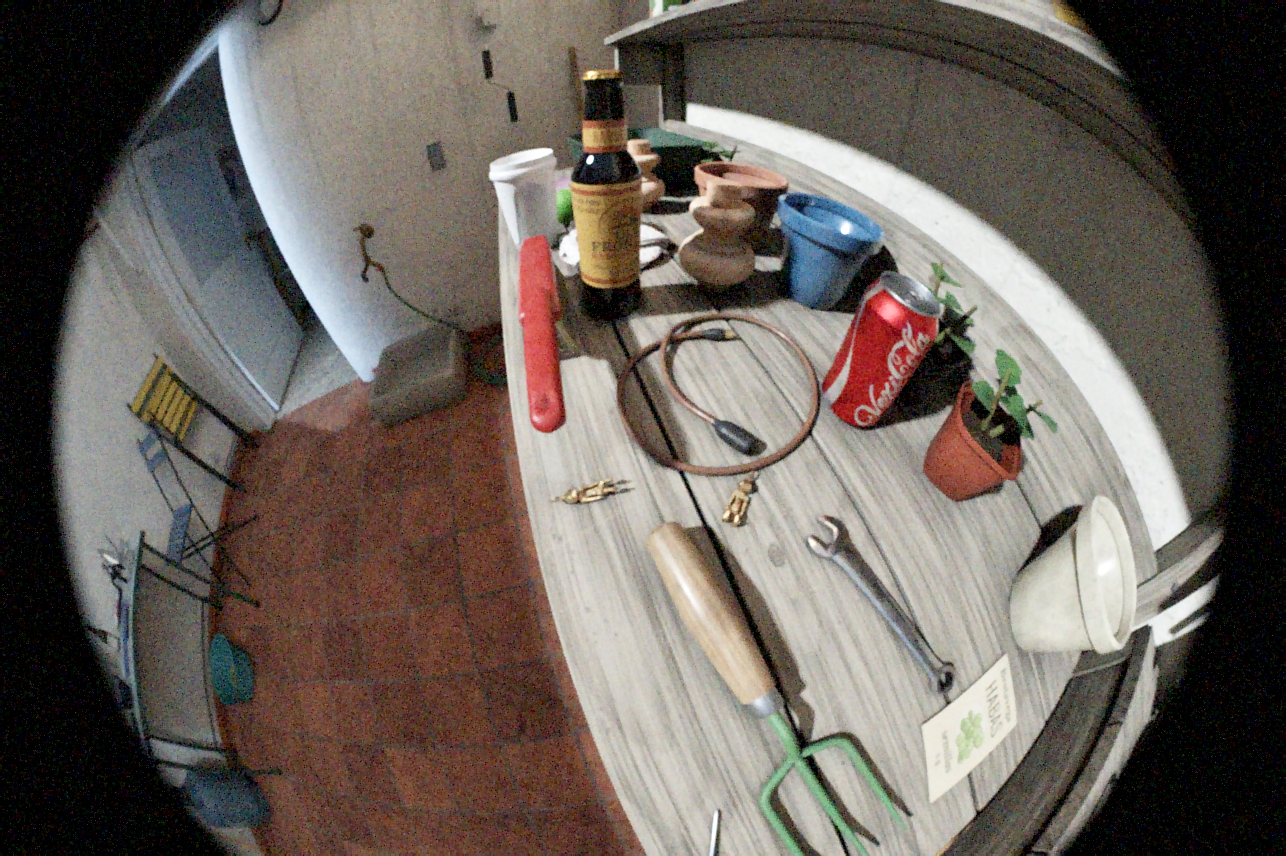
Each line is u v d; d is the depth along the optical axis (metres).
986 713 0.105
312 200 0.737
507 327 0.340
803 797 0.110
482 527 1.084
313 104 0.448
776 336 0.325
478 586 0.966
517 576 0.992
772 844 0.091
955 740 0.102
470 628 0.884
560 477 0.241
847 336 0.226
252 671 0.560
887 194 0.319
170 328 0.499
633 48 0.499
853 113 0.292
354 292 1.139
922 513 0.212
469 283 1.391
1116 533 0.077
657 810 0.114
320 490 1.134
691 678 0.164
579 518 0.223
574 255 0.390
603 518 0.223
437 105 0.737
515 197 0.358
